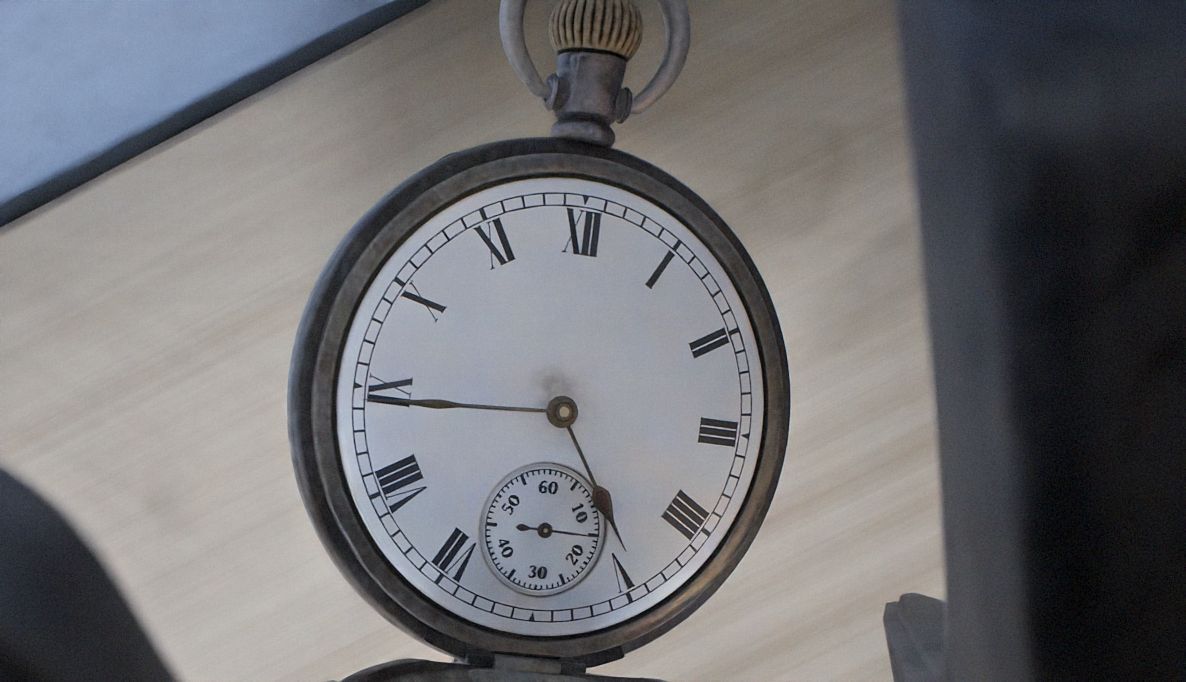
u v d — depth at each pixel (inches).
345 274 5.92
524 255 6.03
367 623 8.72
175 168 9.76
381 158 9.46
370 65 9.64
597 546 6.29
